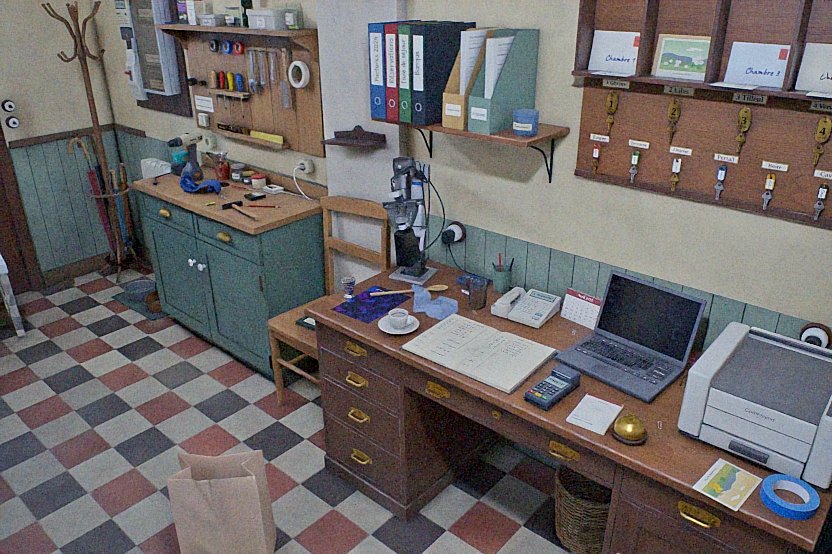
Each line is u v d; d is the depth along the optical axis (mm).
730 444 1562
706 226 1922
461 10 2244
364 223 2873
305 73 2810
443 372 1954
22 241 4080
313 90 2866
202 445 2807
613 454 1622
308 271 3097
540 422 1752
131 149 4286
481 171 2415
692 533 1576
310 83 2864
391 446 2311
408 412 2218
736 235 1871
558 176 2204
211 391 3179
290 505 2482
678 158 1892
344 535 2345
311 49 2745
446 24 2085
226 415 3002
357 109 2670
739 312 1937
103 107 4251
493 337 2128
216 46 3191
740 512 1434
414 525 2386
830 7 1527
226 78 3276
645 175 1979
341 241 2921
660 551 1668
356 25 2522
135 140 4206
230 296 3158
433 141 2523
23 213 4038
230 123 3382
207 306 3342
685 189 1910
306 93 2904
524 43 2018
